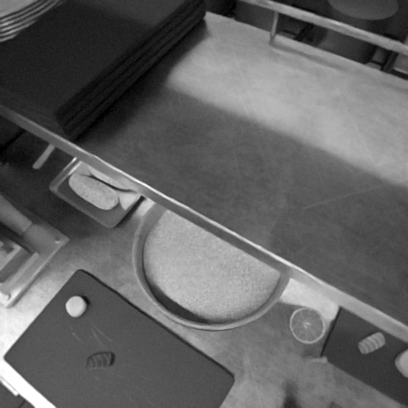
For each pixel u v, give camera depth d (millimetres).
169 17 383
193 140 346
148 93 383
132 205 856
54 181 905
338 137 343
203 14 446
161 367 670
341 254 280
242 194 312
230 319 684
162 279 724
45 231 830
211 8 1977
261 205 306
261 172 324
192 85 387
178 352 684
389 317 253
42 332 710
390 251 280
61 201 891
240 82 388
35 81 329
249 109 366
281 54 411
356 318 706
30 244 814
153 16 379
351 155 331
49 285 777
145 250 765
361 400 640
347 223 294
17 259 751
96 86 339
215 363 685
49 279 784
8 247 798
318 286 278
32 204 889
